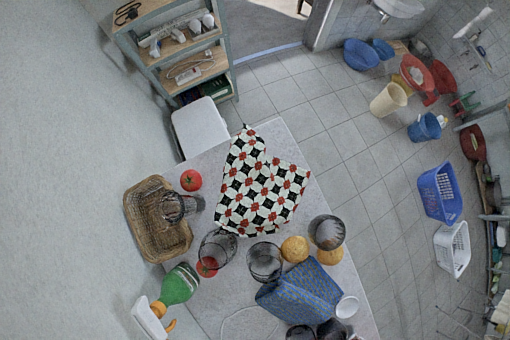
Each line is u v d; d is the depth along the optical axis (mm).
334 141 1286
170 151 896
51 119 198
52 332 72
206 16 584
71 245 178
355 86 1366
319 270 390
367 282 1138
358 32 1243
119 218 332
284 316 356
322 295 371
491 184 1054
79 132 281
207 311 383
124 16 385
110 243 270
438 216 1049
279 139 448
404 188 1248
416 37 1463
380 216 1214
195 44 635
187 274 356
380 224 1205
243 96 1322
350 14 977
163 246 405
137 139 574
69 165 232
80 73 305
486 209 1092
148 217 410
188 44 629
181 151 1106
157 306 222
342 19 1026
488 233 1105
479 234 1185
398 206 1226
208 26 611
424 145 1311
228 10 1489
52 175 184
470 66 963
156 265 378
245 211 394
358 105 1338
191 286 337
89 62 351
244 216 392
